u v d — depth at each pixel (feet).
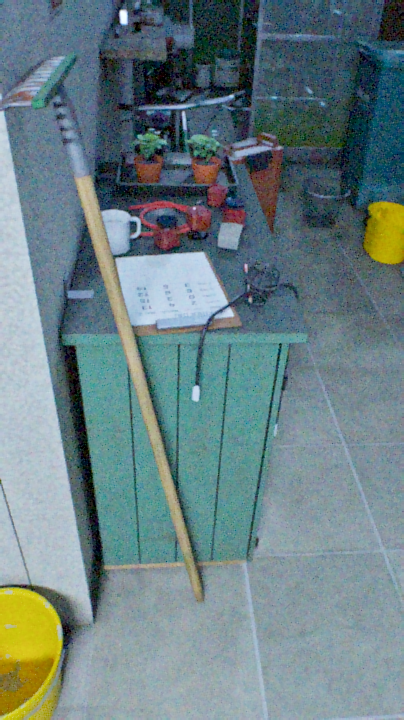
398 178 12.361
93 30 5.420
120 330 3.148
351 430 7.060
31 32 2.768
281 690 4.574
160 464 3.880
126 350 3.239
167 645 4.827
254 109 14.602
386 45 11.866
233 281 3.973
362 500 6.177
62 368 3.534
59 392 3.422
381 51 10.807
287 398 7.507
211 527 4.851
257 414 4.018
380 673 4.713
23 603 4.394
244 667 4.707
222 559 5.182
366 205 12.748
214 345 3.595
